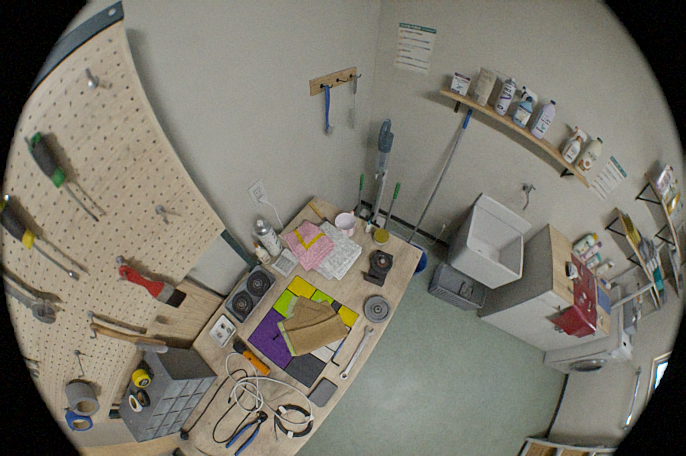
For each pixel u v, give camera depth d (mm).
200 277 620
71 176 81
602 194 478
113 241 202
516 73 510
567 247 815
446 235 1702
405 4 521
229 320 652
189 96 306
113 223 195
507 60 491
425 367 1233
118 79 91
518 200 1013
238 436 385
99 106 85
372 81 1011
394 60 843
